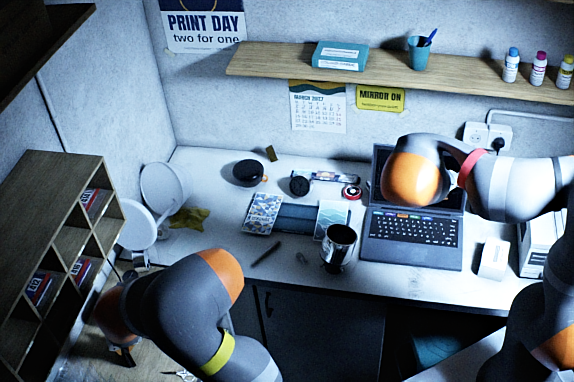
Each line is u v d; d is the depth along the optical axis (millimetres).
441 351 2098
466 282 1757
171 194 1993
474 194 1107
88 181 1279
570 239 1004
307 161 2206
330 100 2012
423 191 1160
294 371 2320
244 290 2002
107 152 1794
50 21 1140
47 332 1168
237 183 2127
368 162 2181
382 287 1771
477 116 1918
